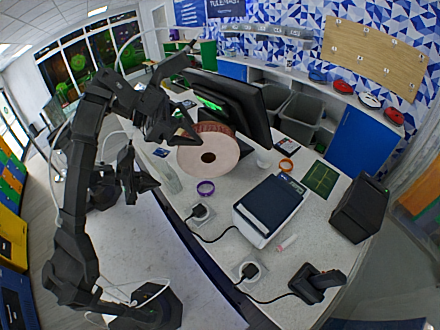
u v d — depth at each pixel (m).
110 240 0.596
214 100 0.489
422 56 0.462
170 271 0.523
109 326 0.320
